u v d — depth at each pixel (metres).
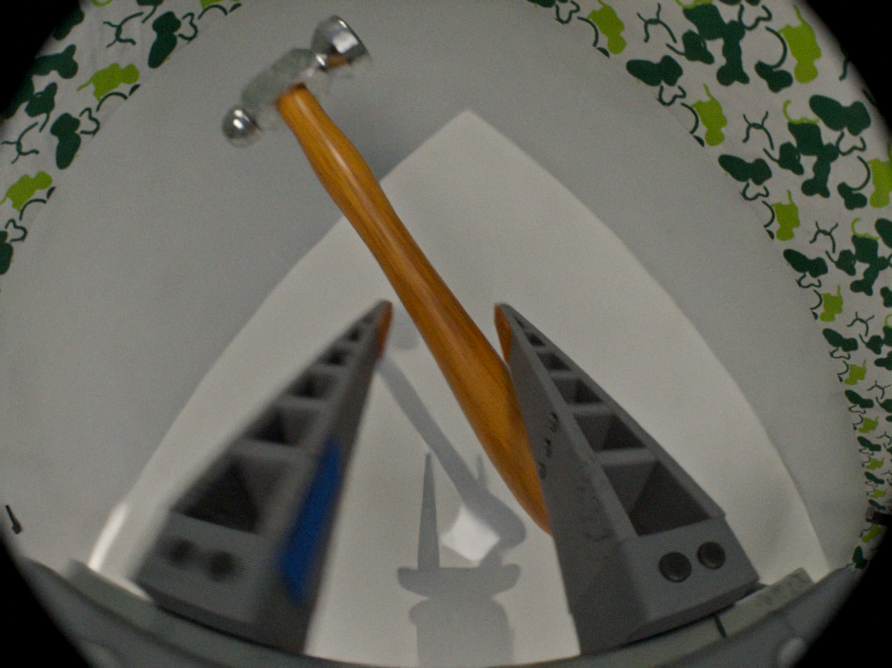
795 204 0.320
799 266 0.378
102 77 0.235
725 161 0.378
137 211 0.292
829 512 0.388
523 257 0.337
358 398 0.084
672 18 0.264
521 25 0.373
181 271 0.295
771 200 0.354
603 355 0.338
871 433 0.364
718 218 0.381
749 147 0.327
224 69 0.318
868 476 0.406
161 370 0.284
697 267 0.366
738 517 0.348
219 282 0.299
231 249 0.304
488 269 0.331
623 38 0.341
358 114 0.331
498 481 0.314
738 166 0.365
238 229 0.306
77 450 0.255
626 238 0.355
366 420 0.306
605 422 0.067
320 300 0.310
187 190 0.302
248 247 0.306
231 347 0.296
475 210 0.335
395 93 0.339
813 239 0.325
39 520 0.226
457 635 0.293
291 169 0.318
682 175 0.378
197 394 0.287
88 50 0.186
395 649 0.283
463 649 0.291
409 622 0.289
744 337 0.369
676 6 0.246
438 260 0.326
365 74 0.337
